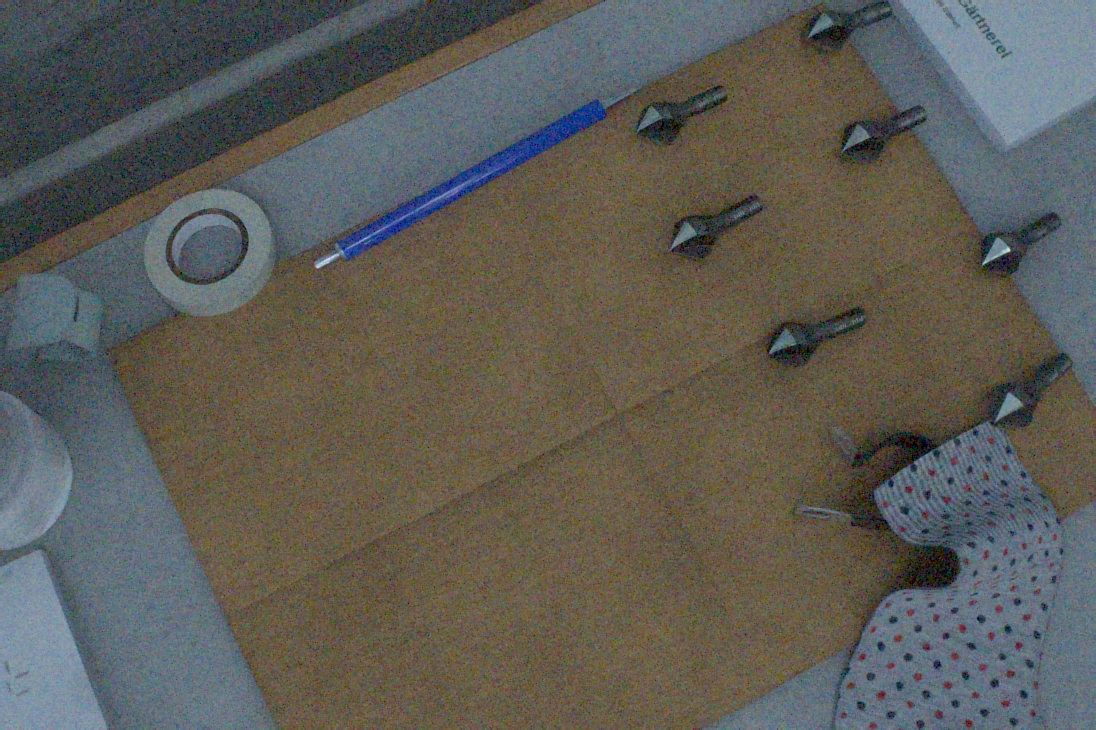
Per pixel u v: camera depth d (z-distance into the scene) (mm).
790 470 463
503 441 467
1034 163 502
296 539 457
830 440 466
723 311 480
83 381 479
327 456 466
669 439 467
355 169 503
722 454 465
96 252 494
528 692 441
